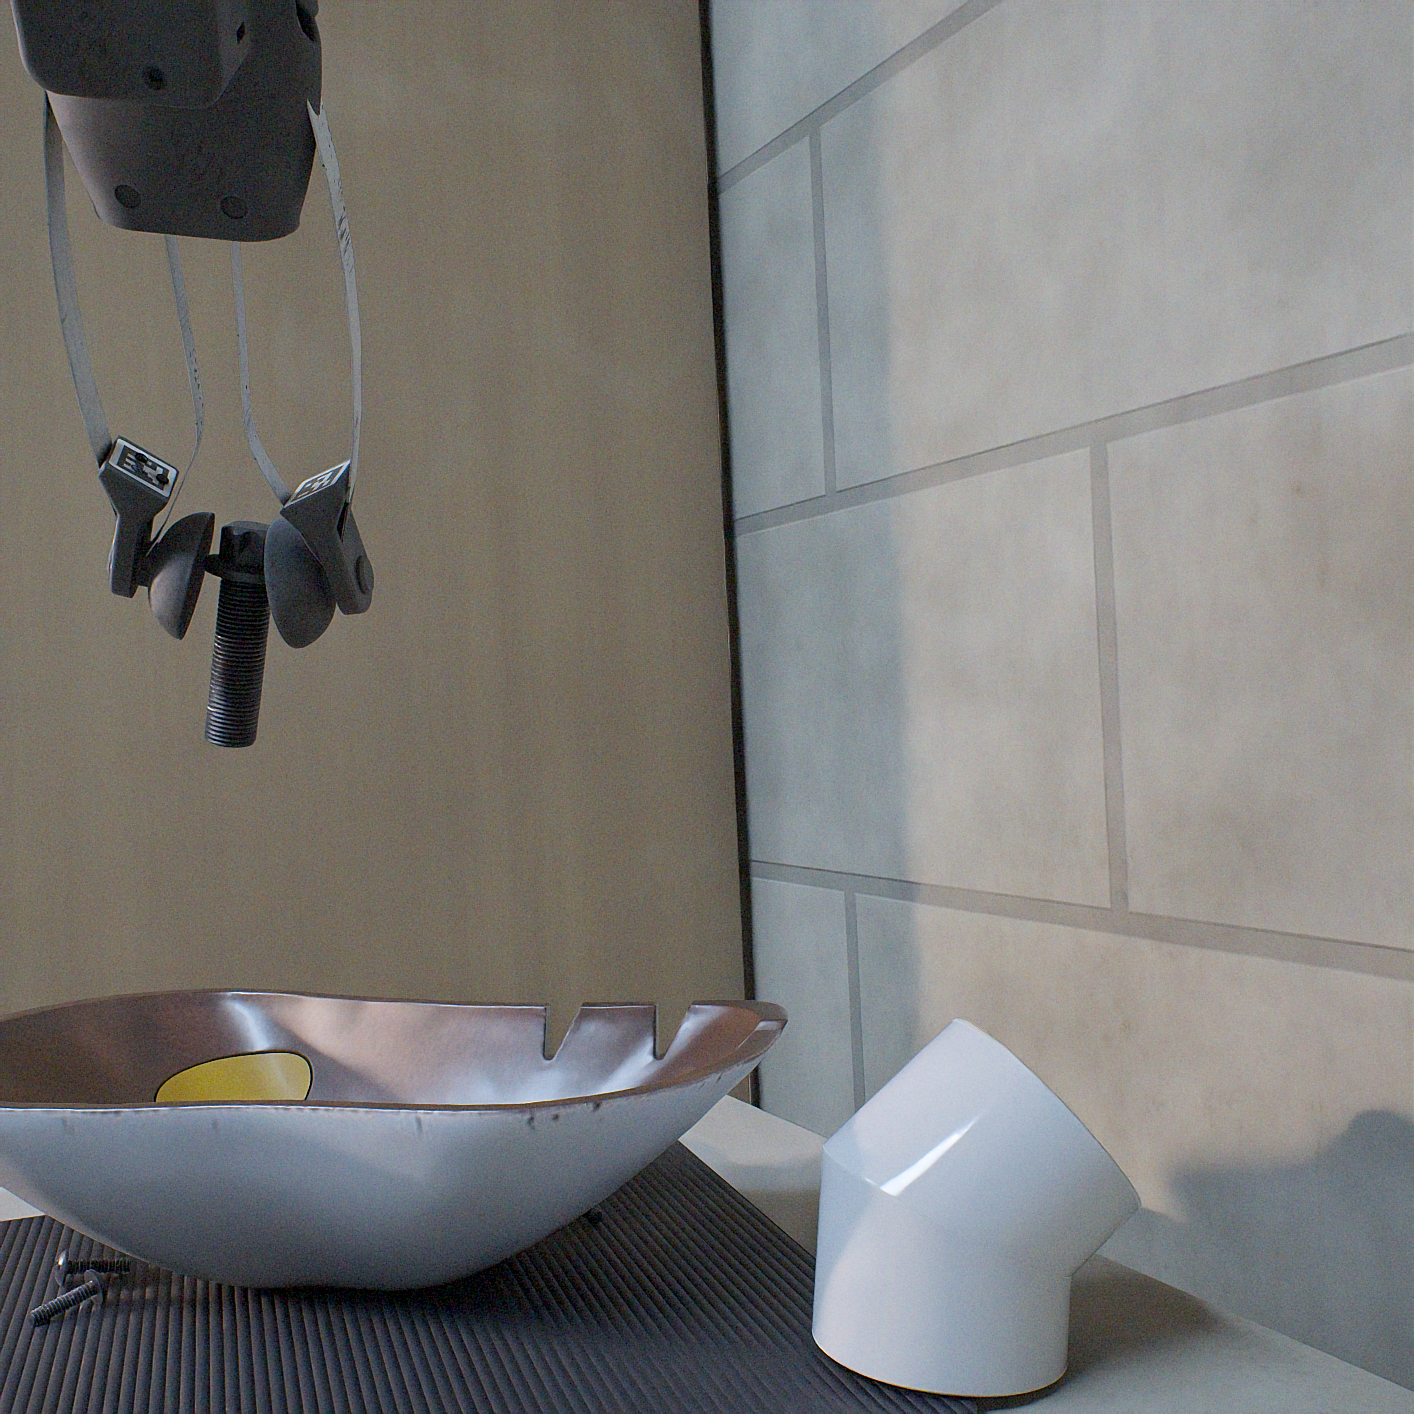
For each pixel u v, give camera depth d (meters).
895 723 0.748
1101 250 0.609
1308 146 0.520
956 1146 0.376
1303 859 0.533
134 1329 0.437
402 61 0.791
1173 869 0.587
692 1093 0.412
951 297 0.695
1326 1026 0.527
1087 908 0.631
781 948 0.856
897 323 0.733
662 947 0.850
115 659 0.718
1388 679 0.500
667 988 0.851
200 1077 0.551
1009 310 0.660
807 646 0.818
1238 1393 0.375
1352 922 0.516
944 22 0.692
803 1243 0.491
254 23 0.341
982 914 0.693
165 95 0.322
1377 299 0.498
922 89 0.709
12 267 0.702
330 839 0.764
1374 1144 0.512
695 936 0.860
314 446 0.765
